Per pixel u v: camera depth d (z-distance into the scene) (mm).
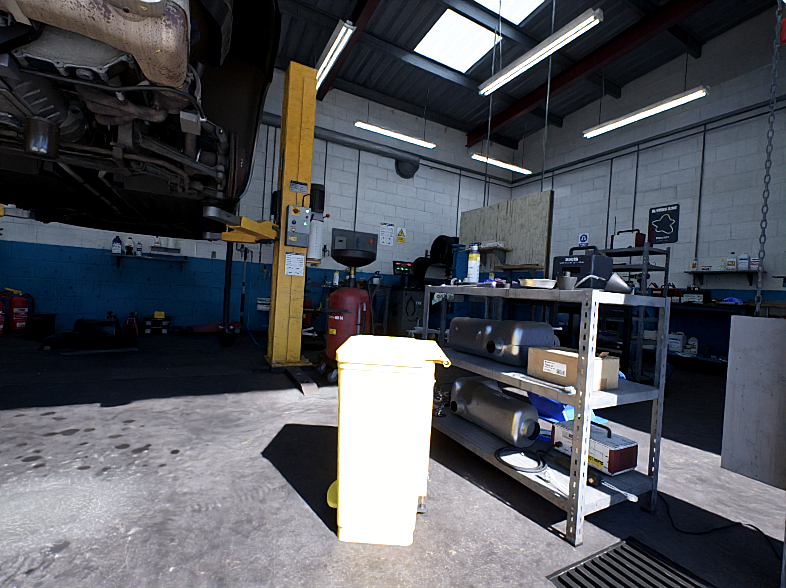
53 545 1043
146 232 4406
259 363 3402
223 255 5609
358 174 6590
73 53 997
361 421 1113
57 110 1306
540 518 1322
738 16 4801
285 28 5196
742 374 1132
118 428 1857
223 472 1498
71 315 4771
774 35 4601
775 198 4514
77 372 2709
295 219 3222
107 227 4194
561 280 1300
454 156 7642
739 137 4853
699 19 4858
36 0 821
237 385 2756
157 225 3710
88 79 1071
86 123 1571
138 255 4920
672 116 5573
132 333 4854
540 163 7749
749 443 1109
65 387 2449
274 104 5882
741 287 4753
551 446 1555
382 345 1212
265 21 1446
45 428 1802
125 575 955
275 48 1652
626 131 6182
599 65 5178
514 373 1518
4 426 1795
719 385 3923
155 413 2091
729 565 1141
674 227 5467
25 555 1000
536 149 7865
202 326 5231
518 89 6429
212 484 1405
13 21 879
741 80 4866
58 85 1256
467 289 1727
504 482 1564
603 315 3389
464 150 7758
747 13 4733
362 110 6612
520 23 5026
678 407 2938
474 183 7923
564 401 1241
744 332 1133
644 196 5871
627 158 6141
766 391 1082
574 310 3596
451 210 7654
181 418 2042
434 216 7454
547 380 1408
